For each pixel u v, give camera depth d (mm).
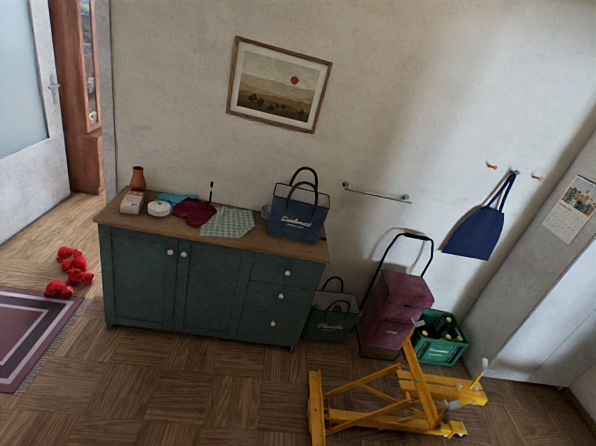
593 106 1855
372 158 1958
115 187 1966
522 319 2141
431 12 1586
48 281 2268
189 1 1523
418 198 2112
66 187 3082
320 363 2250
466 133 1904
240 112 1782
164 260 1800
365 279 2448
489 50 1683
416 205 2138
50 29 2469
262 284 1911
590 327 2173
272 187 2028
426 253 2346
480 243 2260
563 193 2027
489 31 1639
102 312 2166
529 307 2107
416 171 2014
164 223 1730
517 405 2363
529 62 1721
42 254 2459
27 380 1713
